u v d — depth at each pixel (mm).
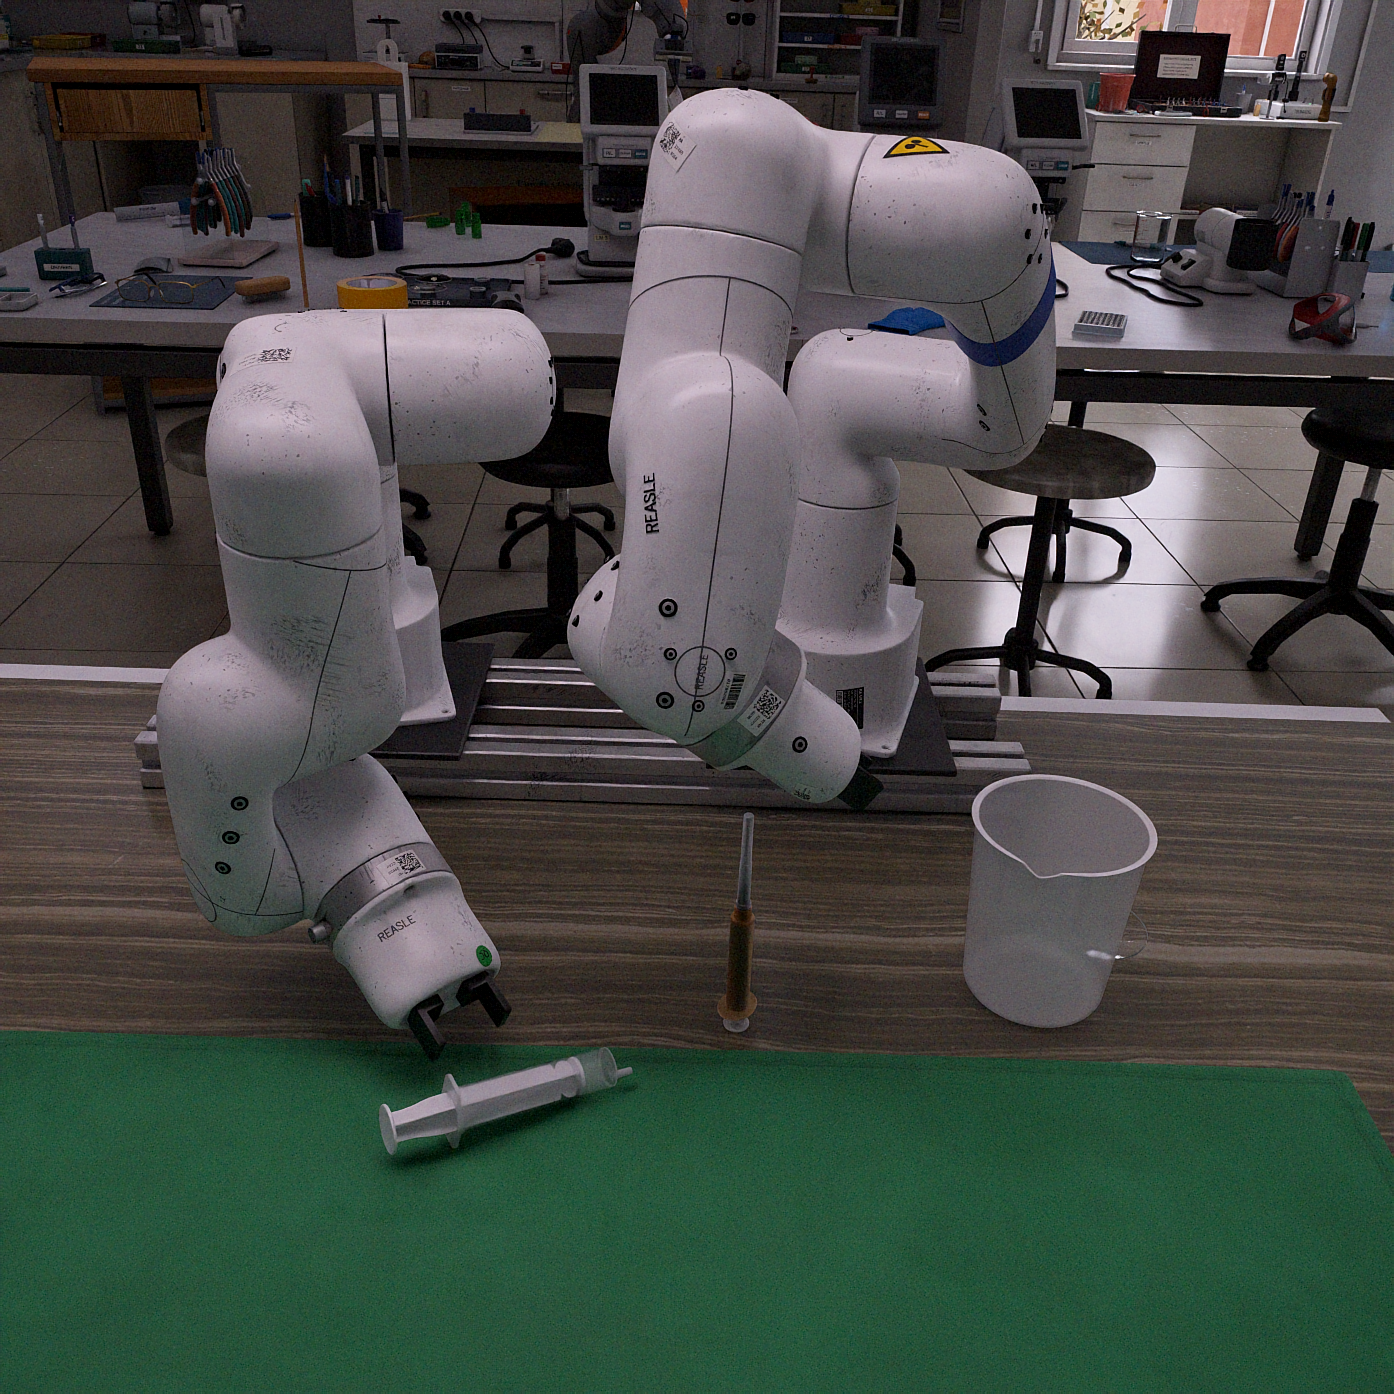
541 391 696
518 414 690
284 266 2499
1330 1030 775
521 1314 591
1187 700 2710
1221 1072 740
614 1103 704
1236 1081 734
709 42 6348
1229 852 933
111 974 780
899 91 2388
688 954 815
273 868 681
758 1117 699
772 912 855
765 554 582
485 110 6130
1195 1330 596
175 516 3407
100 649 2739
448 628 2722
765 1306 599
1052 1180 669
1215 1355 585
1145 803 986
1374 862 928
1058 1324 596
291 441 589
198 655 644
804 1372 571
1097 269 2768
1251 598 3186
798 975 801
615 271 2496
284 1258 612
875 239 652
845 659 917
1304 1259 632
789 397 883
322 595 625
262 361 622
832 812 960
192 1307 589
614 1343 580
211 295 2248
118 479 3633
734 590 580
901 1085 723
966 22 5224
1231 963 826
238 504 600
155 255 2548
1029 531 3529
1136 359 2166
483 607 2986
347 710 663
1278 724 1101
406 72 5004
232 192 2478
